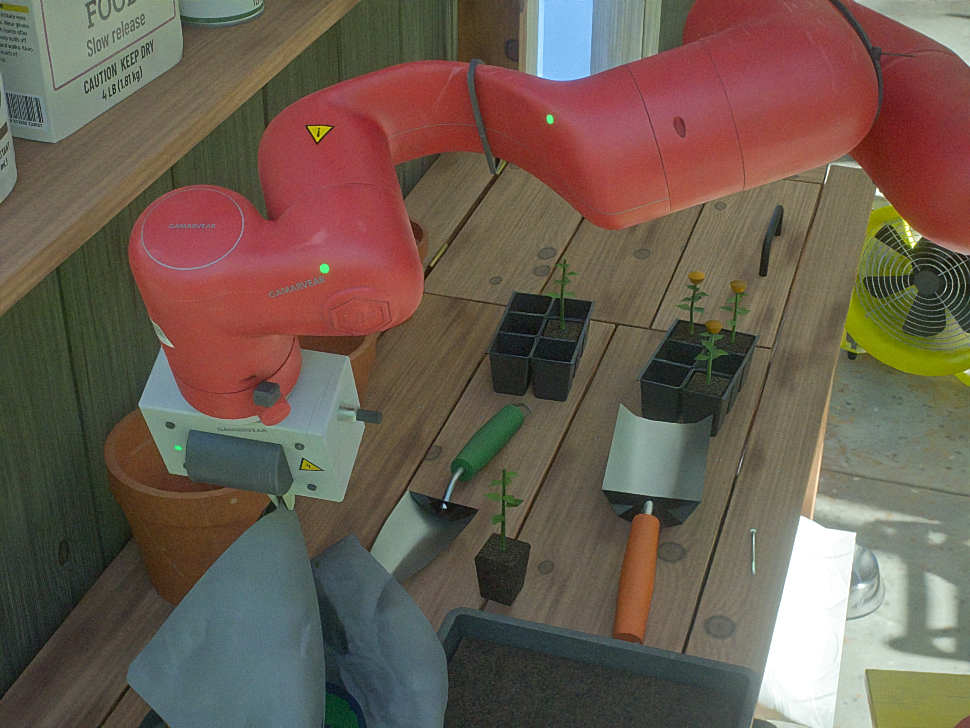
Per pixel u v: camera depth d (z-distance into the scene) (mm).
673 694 1200
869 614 2661
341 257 803
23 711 1242
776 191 2045
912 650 2587
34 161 984
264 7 1220
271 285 809
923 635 2618
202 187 835
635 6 3481
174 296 809
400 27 1981
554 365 1594
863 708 2474
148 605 1350
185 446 967
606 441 1561
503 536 1330
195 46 1155
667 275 1851
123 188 964
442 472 1516
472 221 1969
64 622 1331
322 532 1436
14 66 984
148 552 1316
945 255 3127
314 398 931
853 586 2640
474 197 2027
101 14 1022
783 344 1719
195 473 950
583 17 3473
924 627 2635
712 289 1823
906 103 883
